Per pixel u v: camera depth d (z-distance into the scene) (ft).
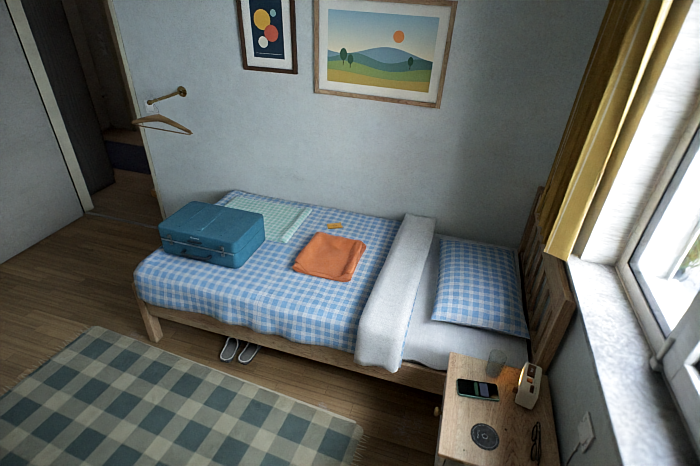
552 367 5.166
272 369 7.173
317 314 5.866
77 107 11.380
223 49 7.615
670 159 4.061
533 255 6.746
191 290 6.318
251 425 6.246
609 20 4.185
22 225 9.656
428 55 6.604
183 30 7.652
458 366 5.136
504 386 4.908
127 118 17.233
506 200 7.529
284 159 8.477
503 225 7.806
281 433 6.157
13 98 8.967
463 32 6.322
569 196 4.399
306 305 5.971
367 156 7.891
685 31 3.544
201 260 6.493
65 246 10.055
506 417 4.555
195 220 6.806
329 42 6.954
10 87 8.867
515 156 7.068
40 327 7.776
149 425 6.177
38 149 9.716
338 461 5.840
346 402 6.675
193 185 9.587
